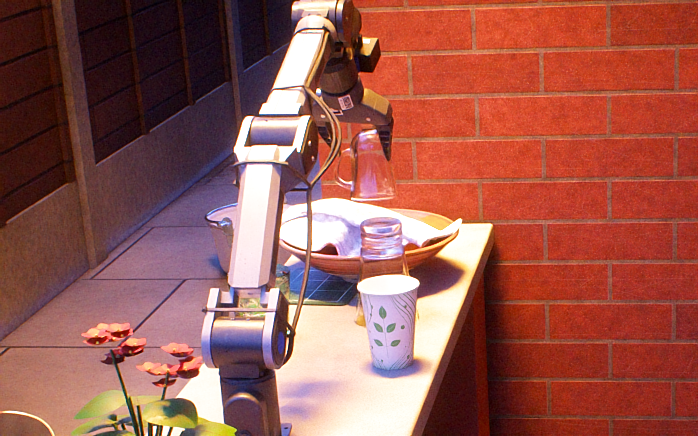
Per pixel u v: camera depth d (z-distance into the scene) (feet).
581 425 8.804
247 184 5.567
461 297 7.123
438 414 8.306
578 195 8.295
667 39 7.919
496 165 8.294
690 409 8.675
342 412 5.798
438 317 6.848
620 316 8.522
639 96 8.049
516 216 8.386
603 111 8.104
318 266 7.164
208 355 5.356
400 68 8.165
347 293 7.230
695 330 8.494
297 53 6.167
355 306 7.059
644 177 8.208
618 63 7.999
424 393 5.960
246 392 5.342
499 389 8.788
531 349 8.669
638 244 8.352
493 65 8.092
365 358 6.369
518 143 8.231
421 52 8.117
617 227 8.332
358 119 6.955
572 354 8.647
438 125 8.254
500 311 8.608
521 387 8.765
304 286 5.584
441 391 8.252
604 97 8.076
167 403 4.091
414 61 8.141
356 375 6.178
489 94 8.153
